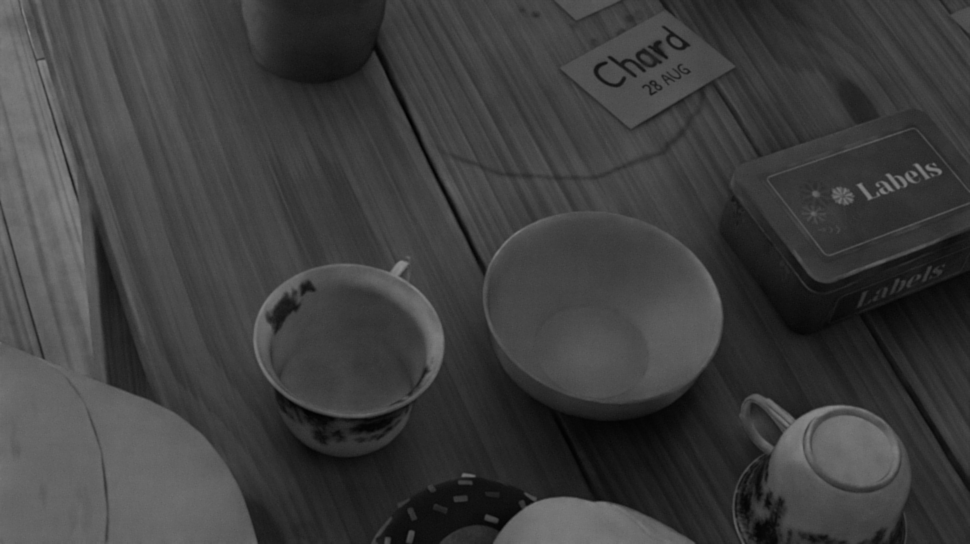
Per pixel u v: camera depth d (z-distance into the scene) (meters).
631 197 1.007
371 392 0.885
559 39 1.081
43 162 1.912
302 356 0.878
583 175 1.012
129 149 0.968
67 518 0.264
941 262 0.981
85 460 0.273
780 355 0.952
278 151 0.985
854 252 0.940
